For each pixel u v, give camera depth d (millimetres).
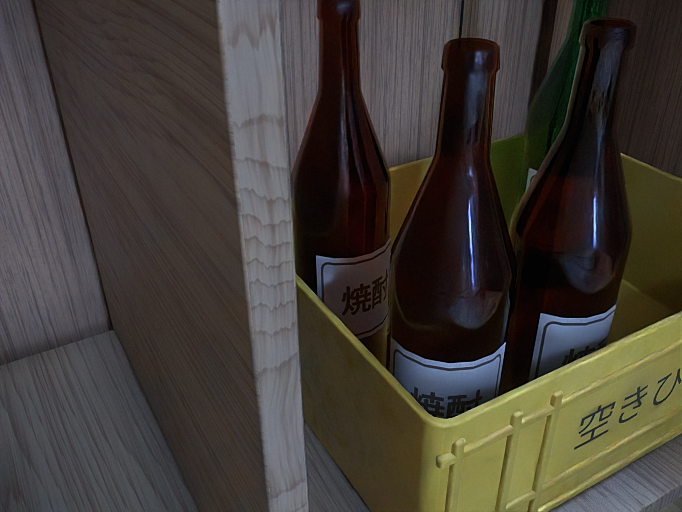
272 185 207
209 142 211
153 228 332
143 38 247
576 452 451
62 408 564
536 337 455
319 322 459
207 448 371
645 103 812
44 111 552
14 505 483
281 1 611
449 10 709
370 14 664
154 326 417
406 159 773
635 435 483
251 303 225
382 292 541
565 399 406
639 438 494
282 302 231
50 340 650
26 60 529
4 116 539
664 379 468
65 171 583
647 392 464
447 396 417
